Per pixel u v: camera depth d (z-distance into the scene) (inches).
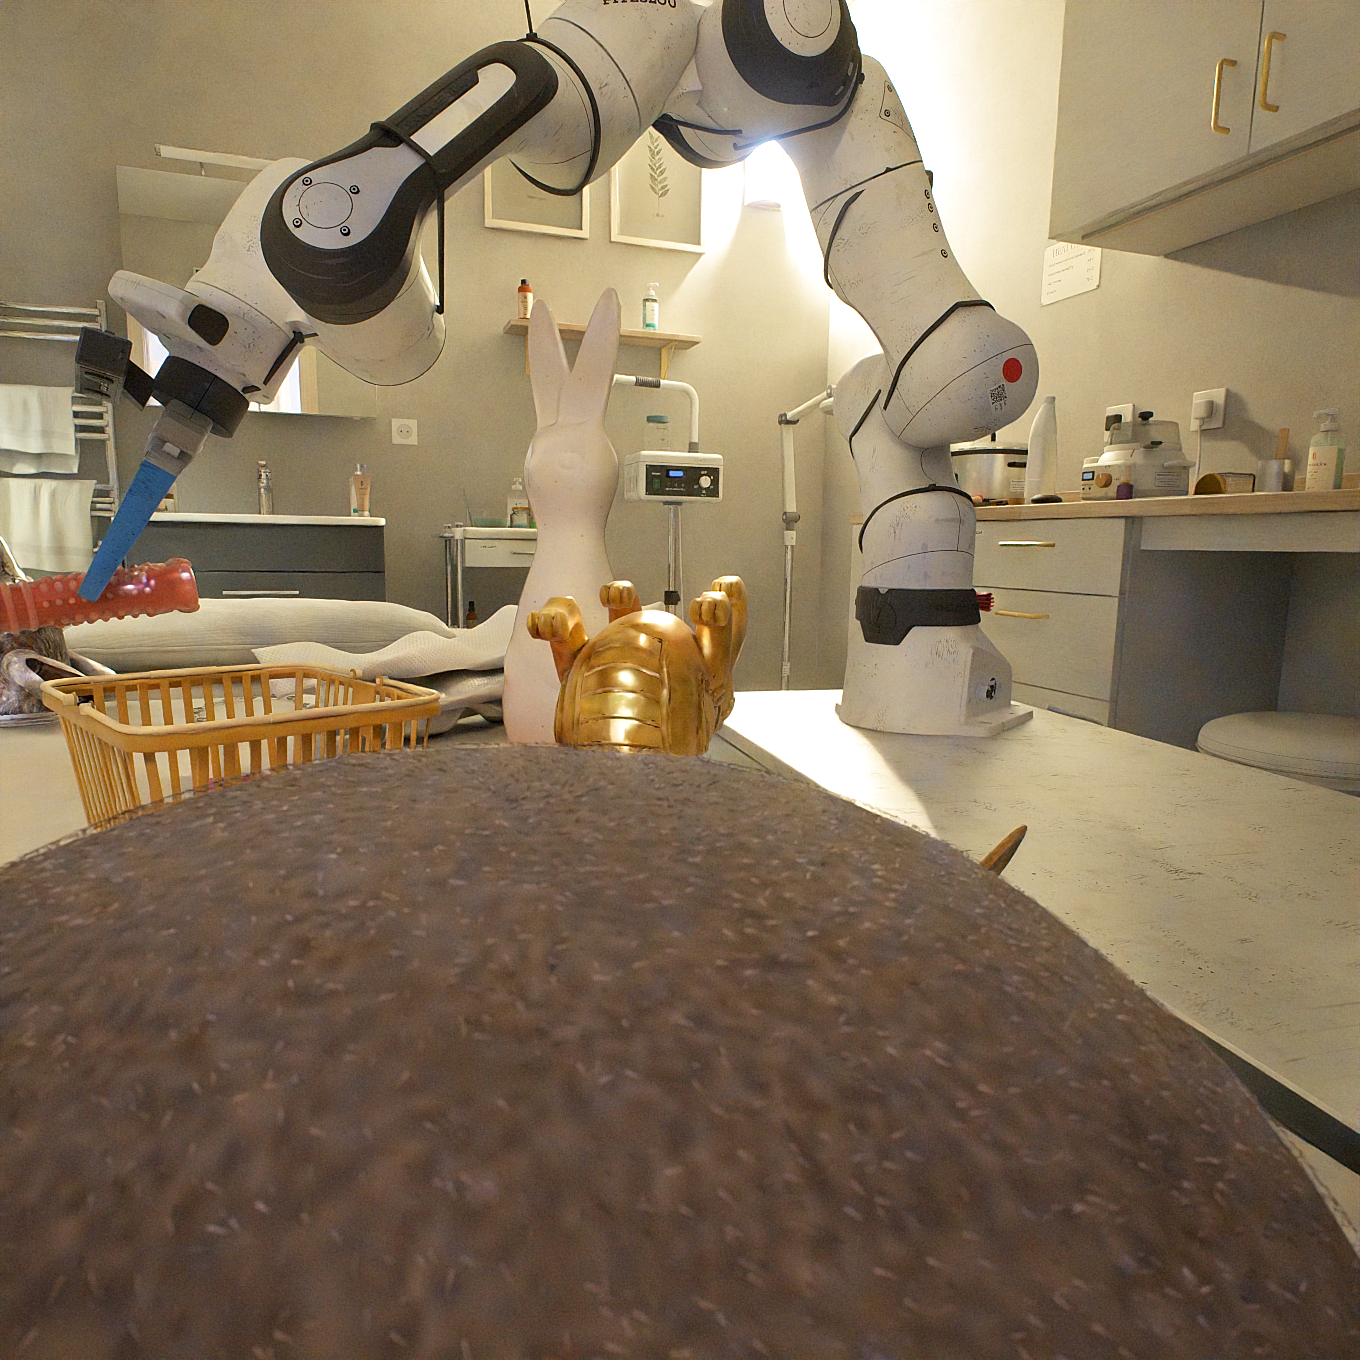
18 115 108.00
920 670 36.28
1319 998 15.26
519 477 133.02
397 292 25.83
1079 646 73.82
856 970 3.49
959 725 36.23
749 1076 2.92
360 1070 2.79
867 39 132.23
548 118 27.43
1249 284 78.91
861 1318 2.47
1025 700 79.90
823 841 4.68
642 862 3.97
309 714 15.85
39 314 111.49
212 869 3.90
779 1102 2.86
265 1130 2.64
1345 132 60.53
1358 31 57.64
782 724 37.94
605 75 28.72
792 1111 2.85
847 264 34.31
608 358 21.19
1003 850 9.72
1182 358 85.38
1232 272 80.35
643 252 134.09
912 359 33.62
